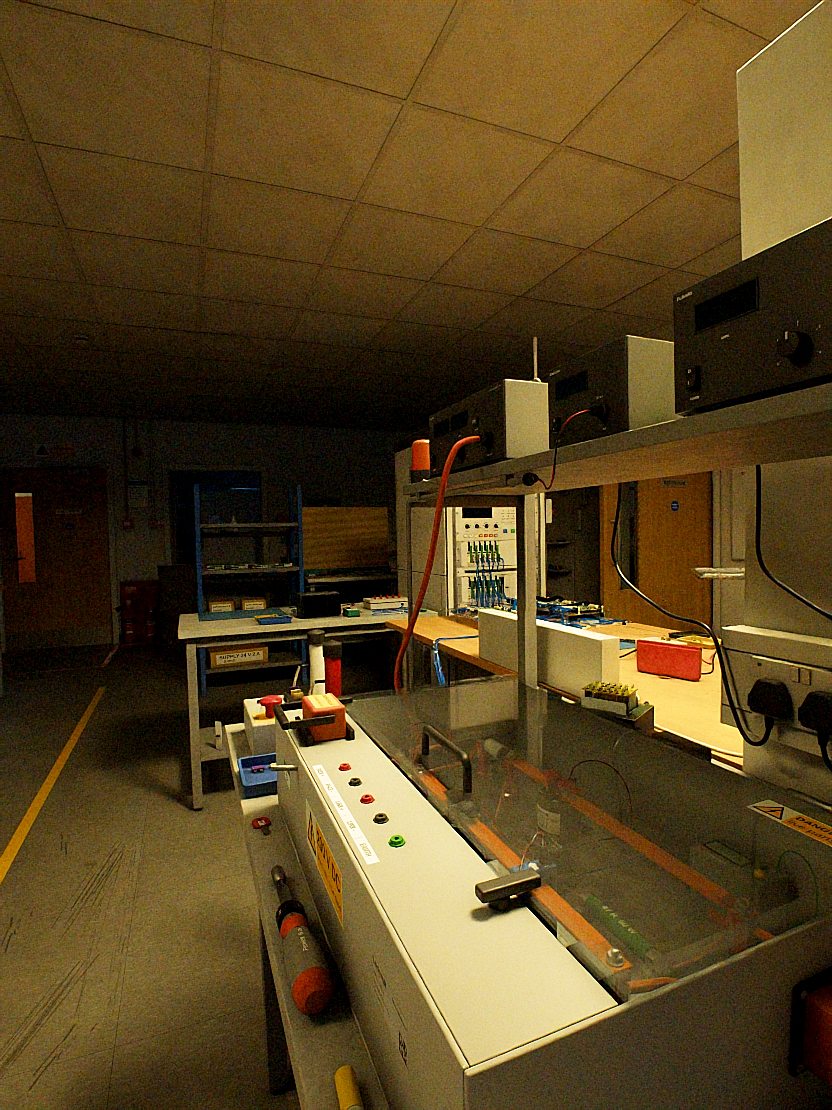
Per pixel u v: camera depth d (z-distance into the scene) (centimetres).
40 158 199.9
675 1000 29.7
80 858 206.7
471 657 178.5
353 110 182.7
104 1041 128.8
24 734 342.6
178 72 164.5
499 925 35.1
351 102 179.1
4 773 284.2
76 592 623.5
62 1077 119.4
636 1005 28.7
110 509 632.5
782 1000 33.2
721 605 424.6
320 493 723.0
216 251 272.2
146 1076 120.0
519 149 203.4
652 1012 29.1
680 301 57.1
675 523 415.6
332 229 256.0
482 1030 27.4
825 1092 35.3
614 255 285.1
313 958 46.5
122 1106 113.1
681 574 419.3
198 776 242.4
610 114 186.0
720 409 51.7
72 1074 120.2
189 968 152.2
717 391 53.5
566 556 599.2
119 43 153.3
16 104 173.2
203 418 655.3
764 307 48.7
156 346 405.9
